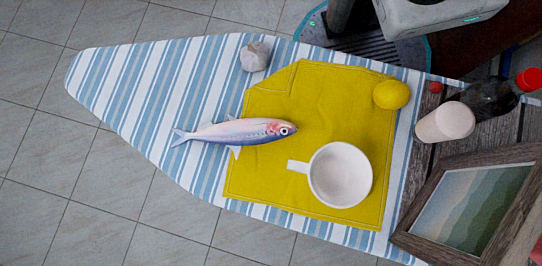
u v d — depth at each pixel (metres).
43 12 1.628
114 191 1.394
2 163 1.457
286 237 1.305
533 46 1.103
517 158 0.304
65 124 1.480
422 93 0.508
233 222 1.332
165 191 1.380
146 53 0.556
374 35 1.200
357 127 0.501
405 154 0.489
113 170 1.416
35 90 1.530
